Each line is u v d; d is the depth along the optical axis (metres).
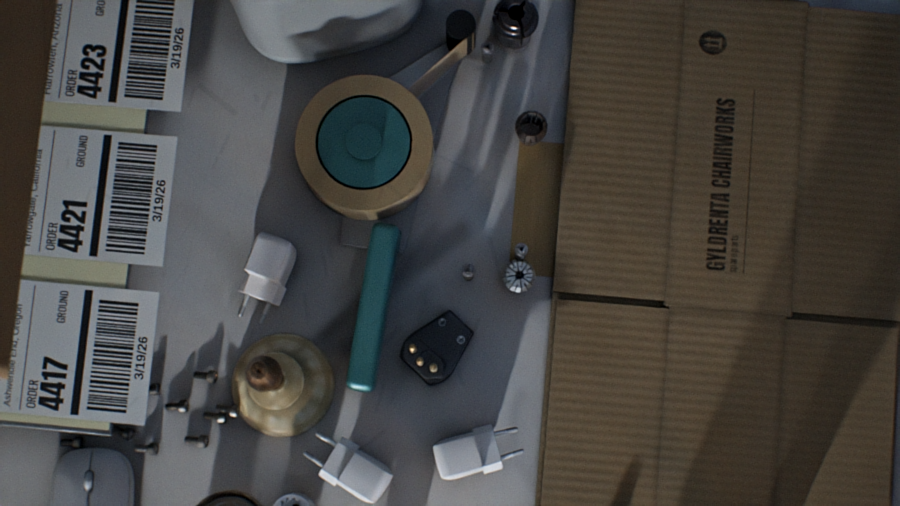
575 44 1.248
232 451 1.210
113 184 1.179
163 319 1.225
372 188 1.193
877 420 1.204
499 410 1.214
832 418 1.204
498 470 1.207
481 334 1.222
